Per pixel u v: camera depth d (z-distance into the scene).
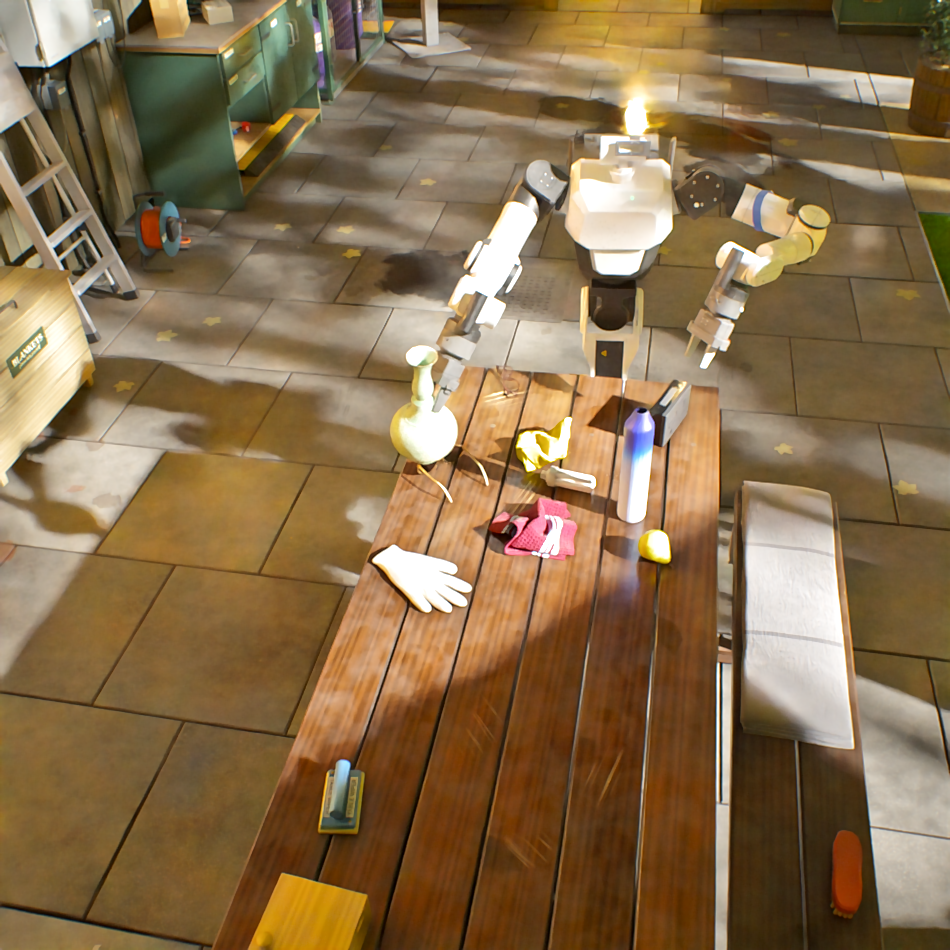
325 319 4.617
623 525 2.316
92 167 4.998
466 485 2.448
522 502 2.391
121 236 5.378
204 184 5.525
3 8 4.175
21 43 4.256
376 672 1.999
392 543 2.293
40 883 2.486
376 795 1.780
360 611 2.130
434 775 1.808
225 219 5.506
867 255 4.936
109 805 2.652
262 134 5.709
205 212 5.587
